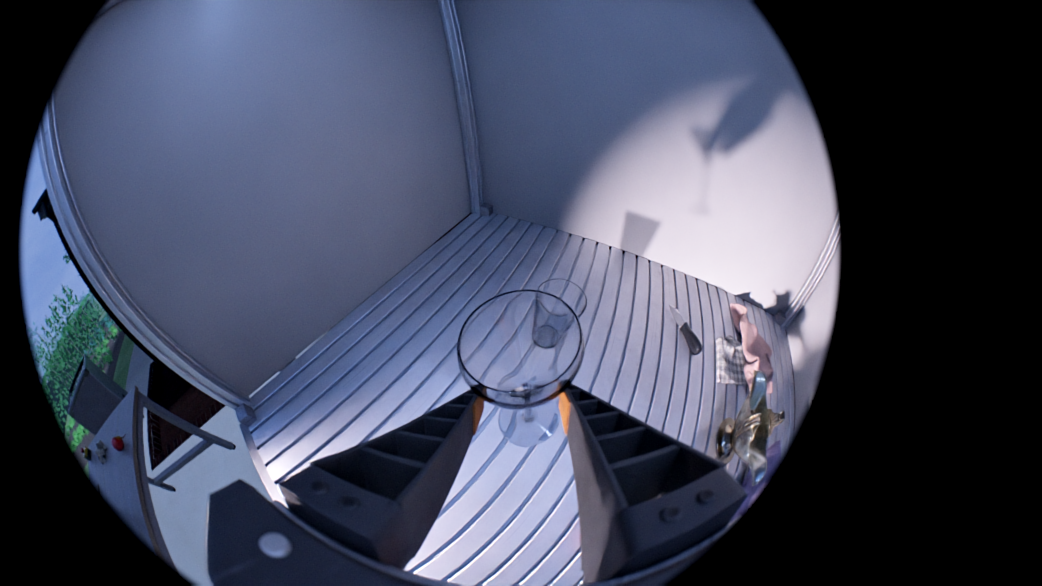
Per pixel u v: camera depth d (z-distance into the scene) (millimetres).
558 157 573
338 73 360
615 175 478
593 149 486
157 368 1307
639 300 421
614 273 509
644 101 311
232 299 343
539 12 330
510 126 616
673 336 313
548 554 97
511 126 614
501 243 708
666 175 365
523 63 463
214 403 1139
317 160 406
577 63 371
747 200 181
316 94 349
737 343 181
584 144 496
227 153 270
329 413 373
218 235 299
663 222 426
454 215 816
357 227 533
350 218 511
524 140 615
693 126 243
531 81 485
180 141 195
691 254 384
